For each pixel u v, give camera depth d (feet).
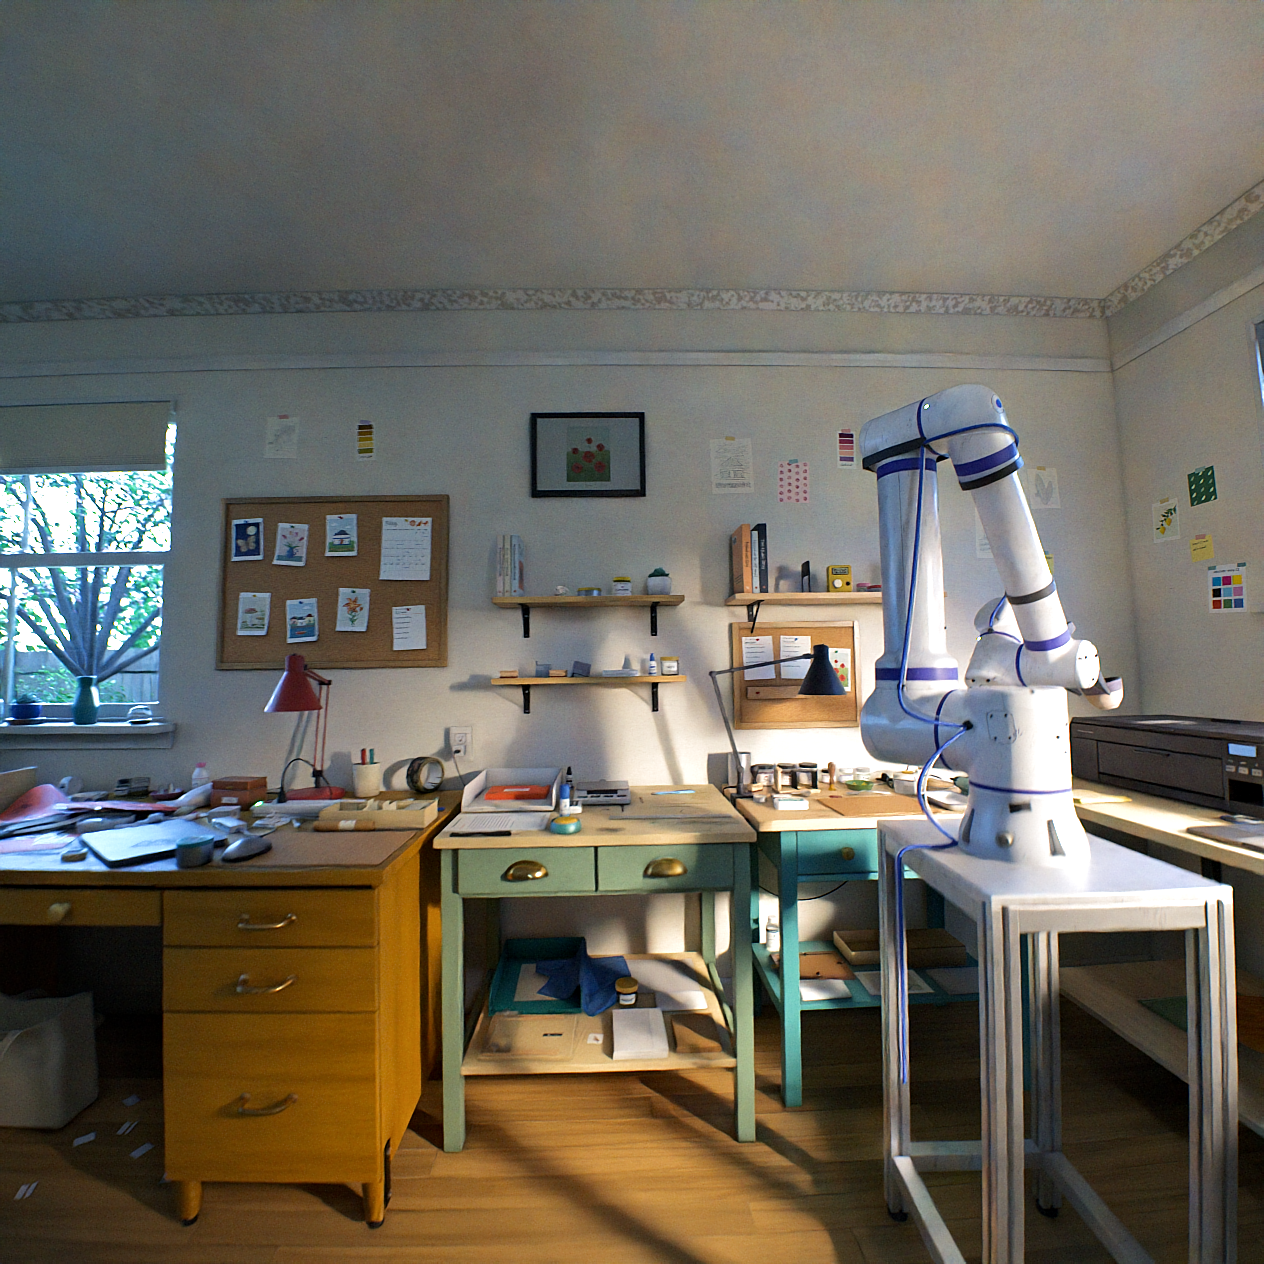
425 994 4.875
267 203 5.475
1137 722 5.301
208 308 6.873
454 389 6.949
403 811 4.931
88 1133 4.575
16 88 4.174
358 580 6.719
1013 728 3.236
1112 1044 5.554
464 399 6.943
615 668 6.767
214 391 6.870
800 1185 4.146
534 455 6.836
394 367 6.948
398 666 6.643
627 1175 4.275
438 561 6.759
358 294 6.852
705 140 4.924
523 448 6.920
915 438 3.878
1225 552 5.860
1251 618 5.612
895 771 6.770
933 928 6.150
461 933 4.709
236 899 3.871
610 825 4.942
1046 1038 3.853
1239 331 5.631
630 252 6.314
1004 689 3.291
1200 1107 2.664
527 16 3.901
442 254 6.279
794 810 5.339
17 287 6.467
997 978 2.678
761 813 5.256
